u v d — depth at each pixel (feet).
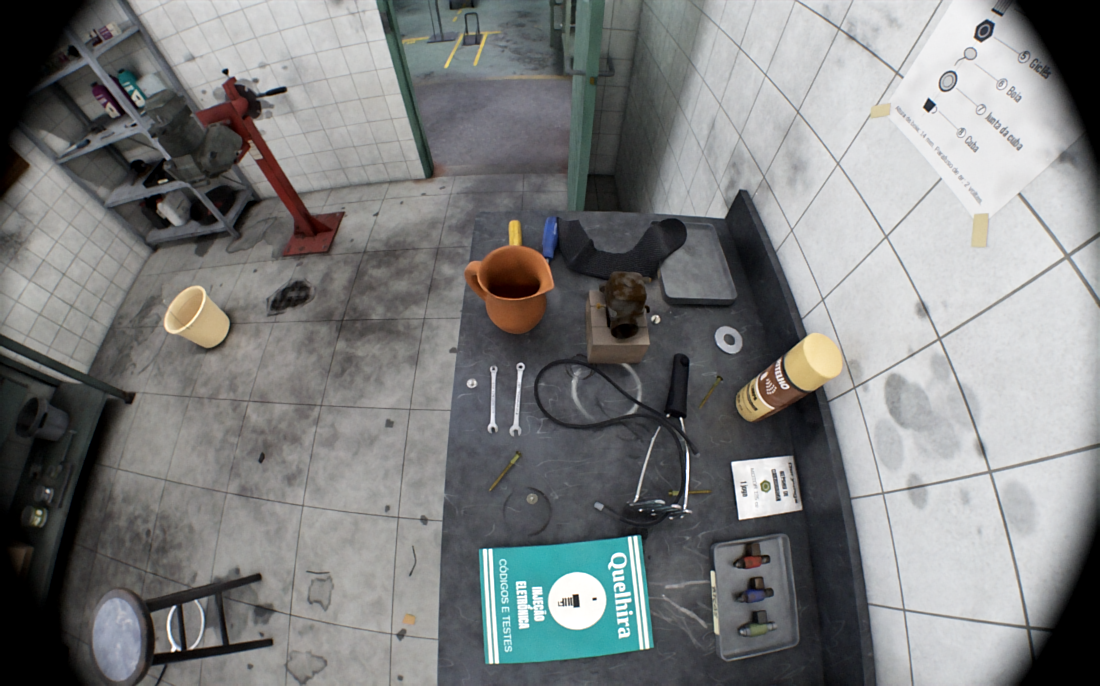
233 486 4.242
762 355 2.018
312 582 3.755
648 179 4.739
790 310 1.819
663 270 2.278
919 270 1.032
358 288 5.834
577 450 1.775
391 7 4.285
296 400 4.896
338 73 4.907
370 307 5.655
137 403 4.737
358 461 4.525
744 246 2.287
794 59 1.556
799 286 1.812
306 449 4.564
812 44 1.390
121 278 5.738
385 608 3.684
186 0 3.258
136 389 4.861
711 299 2.110
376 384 5.044
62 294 4.388
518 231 2.331
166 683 2.839
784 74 1.672
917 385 1.052
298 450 4.551
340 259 6.147
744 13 1.918
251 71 4.537
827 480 1.457
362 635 3.507
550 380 1.945
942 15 0.712
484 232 2.433
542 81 9.319
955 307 0.889
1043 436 0.584
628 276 1.689
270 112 5.297
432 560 3.990
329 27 4.202
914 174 0.997
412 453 4.604
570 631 1.350
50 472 3.400
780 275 1.932
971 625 0.678
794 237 1.825
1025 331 0.649
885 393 1.212
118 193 5.125
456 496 1.664
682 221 2.512
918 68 0.868
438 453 4.615
